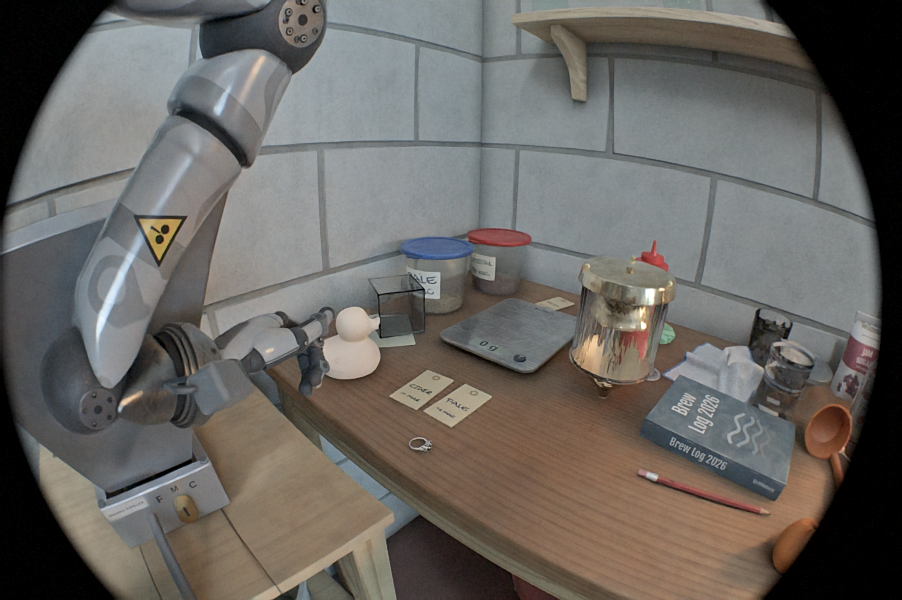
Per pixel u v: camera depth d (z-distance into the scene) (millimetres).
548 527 297
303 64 176
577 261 837
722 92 507
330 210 659
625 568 242
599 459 374
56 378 109
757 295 571
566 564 257
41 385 109
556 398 484
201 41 142
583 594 245
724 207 581
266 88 156
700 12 371
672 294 376
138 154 383
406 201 787
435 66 732
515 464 377
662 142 629
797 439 335
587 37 616
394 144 725
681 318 700
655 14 424
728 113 515
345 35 559
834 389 403
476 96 853
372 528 321
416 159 774
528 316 679
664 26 451
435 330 665
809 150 417
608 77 657
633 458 369
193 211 155
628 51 604
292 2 137
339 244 693
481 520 310
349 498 351
